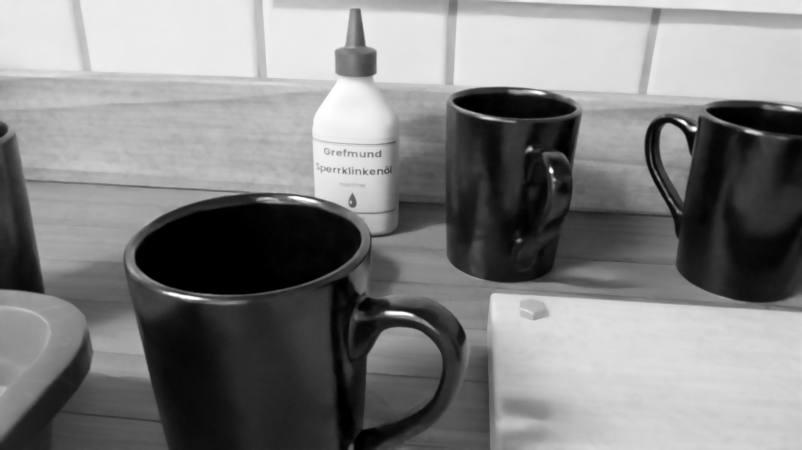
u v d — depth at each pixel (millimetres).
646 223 484
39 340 232
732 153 355
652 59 470
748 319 322
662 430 250
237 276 258
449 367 200
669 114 415
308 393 204
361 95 415
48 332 223
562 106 402
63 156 521
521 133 354
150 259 221
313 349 198
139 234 216
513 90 420
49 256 418
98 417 285
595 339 304
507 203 373
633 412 259
